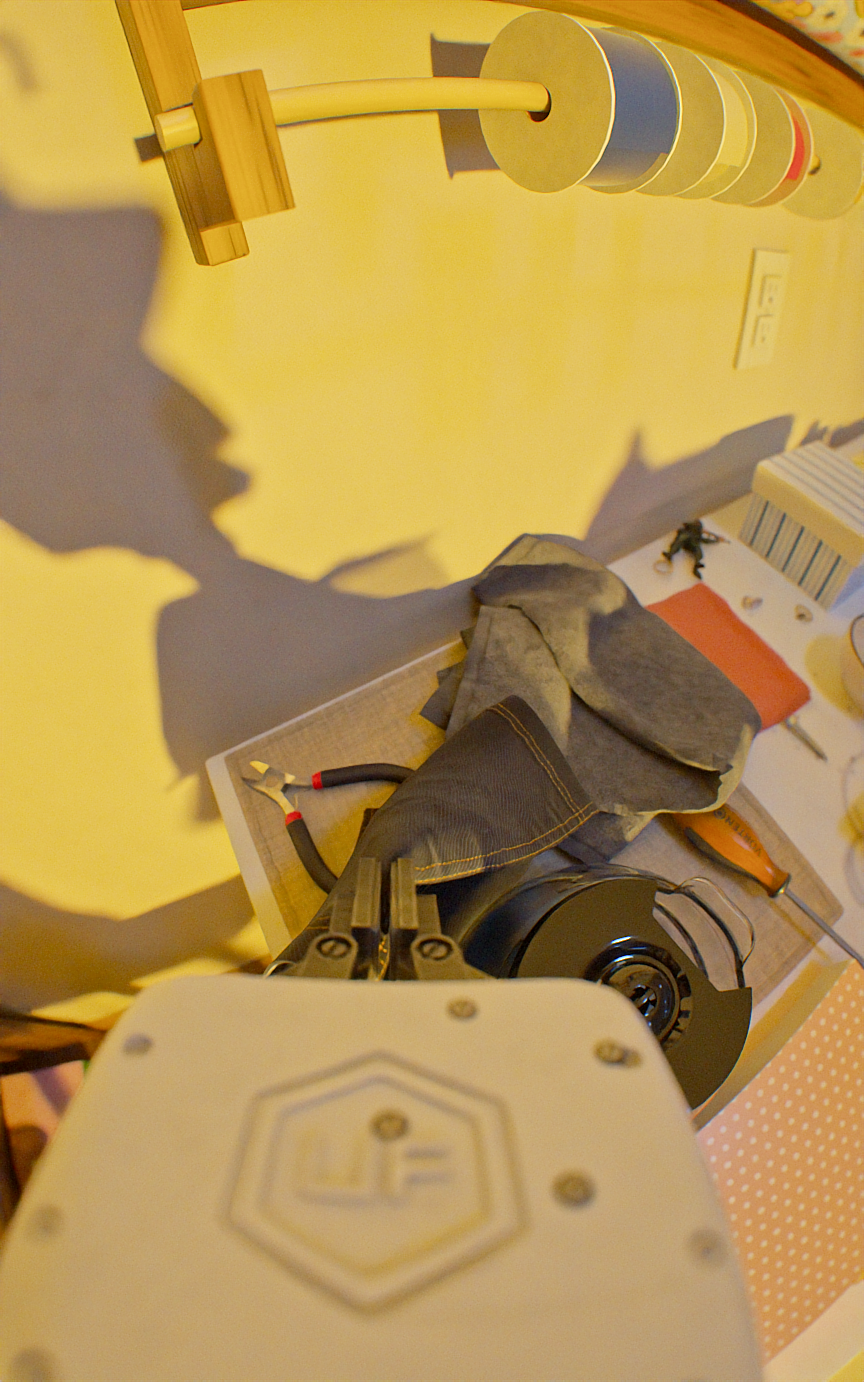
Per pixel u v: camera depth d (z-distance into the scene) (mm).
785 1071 157
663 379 328
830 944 207
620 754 301
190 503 261
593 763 301
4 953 511
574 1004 76
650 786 275
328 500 297
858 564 303
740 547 424
